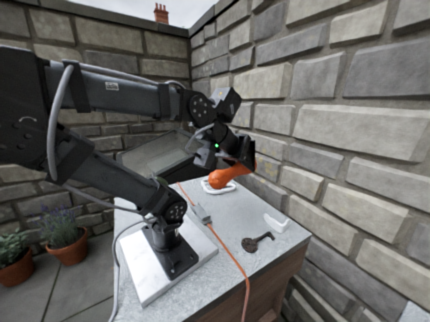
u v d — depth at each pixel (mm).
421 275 457
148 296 304
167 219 346
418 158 432
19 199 1208
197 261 366
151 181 347
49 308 1015
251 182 1046
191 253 379
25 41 992
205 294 325
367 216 537
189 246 397
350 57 521
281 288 553
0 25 920
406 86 424
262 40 793
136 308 301
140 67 1328
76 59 1123
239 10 862
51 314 987
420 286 463
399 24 409
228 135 397
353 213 572
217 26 1052
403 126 437
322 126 613
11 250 1057
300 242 452
